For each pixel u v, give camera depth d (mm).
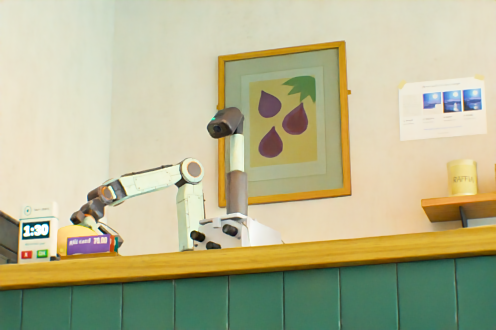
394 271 2133
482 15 4430
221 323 2188
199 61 4680
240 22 4684
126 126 4679
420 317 2096
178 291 2229
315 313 2148
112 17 4822
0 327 2302
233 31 4680
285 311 2164
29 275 2285
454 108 4349
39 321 2284
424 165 4318
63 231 2520
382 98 4436
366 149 4394
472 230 2087
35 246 2461
